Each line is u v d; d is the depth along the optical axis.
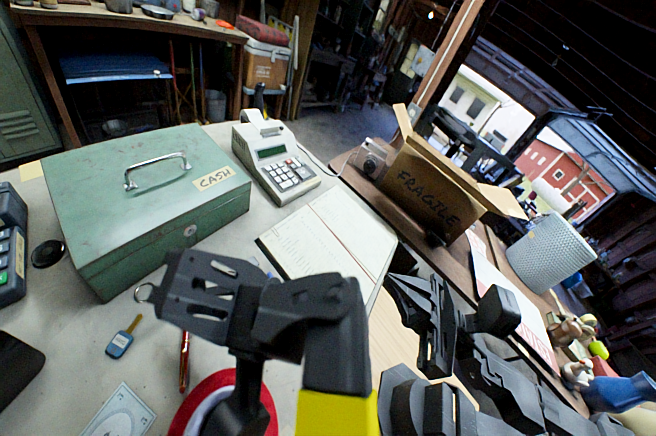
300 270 0.411
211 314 0.155
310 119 3.051
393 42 5.625
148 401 0.220
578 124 3.587
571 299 3.122
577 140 4.084
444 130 1.410
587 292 3.236
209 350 0.280
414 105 1.109
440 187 0.682
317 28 2.961
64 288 0.244
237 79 1.745
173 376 0.245
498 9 2.750
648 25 1.149
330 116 3.539
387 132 4.489
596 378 0.503
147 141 0.365
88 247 0.218
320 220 0.533
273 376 0.291
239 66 1.667
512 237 3.130
